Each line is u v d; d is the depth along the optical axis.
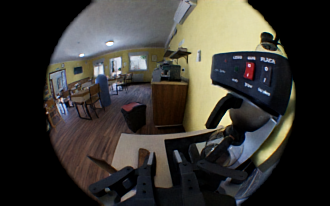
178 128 1.486
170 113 1.304
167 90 1.134
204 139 0.375
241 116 0.107
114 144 0.927
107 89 1.960
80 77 3.066
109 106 2.030
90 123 1.162
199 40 0.718
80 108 1.567
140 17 1.135
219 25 0.344
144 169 0.056
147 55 4.765
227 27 0.281
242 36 0.206
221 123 0.516
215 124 0.121
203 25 0.545
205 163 0.058
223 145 0.108
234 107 0.100
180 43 1.411
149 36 2.650
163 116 1.307
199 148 0.278
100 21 0.634
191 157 0.252
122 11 0.667
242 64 0.074
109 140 0.965
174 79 1.132
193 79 1.017
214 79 0.157
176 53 1.085
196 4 0.430
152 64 5.102
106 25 0.952
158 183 0.163
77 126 0.883
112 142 0.950
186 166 0.060
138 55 4.671
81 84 2.381
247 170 0.115
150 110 2.059
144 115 1.407
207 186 0.132
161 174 0.202
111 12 0.532
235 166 0.149
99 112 1.643
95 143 0.785
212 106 0.647
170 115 1.320
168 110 1.273
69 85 1.962
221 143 0.114
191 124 1.092
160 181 0.172
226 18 0.233
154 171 0.067
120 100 2.505
